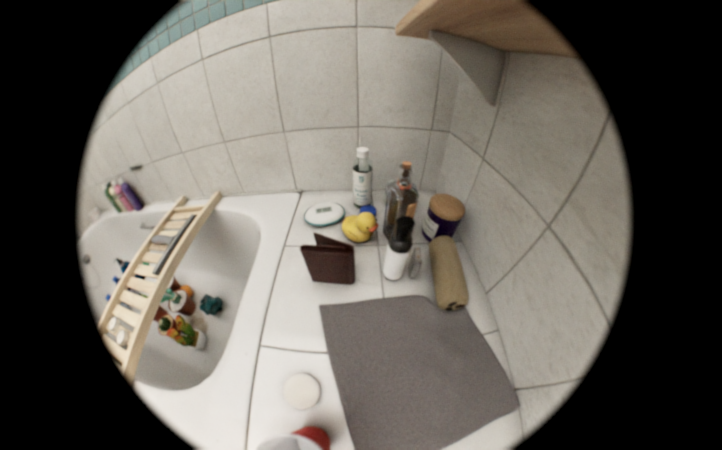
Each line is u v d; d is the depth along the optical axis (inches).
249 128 17.09
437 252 13.33
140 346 7.22
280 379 8.46
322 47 12.21
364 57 12.97
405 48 12.21
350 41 11.92
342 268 12.05
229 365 8.58
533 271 7.83
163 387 6.38
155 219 22.58
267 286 13.41
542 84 5.53
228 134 17.22
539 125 6.66
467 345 9.48
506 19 3.19
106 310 7.48
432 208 14.71
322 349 10.13
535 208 7.88
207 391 6.87
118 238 24.84
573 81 3.63
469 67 8.48
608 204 3.33
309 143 18.88
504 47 6.32
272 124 17.08
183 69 11.04
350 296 12.98
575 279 4.88
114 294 9.01
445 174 19.94
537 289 7.32
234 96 14.43
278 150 19.22
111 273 22.66
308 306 12.36
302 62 13.05
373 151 19.69
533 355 6.29
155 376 8.47
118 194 18.47
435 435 5.58
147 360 11.85
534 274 7.72
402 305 12.15
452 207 14.47
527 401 5.18
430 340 9.93
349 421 6.68
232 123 16.41
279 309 12.07
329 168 21.10
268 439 3.69
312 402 7.35
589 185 4.25
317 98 15.59
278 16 9.68
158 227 16.86
